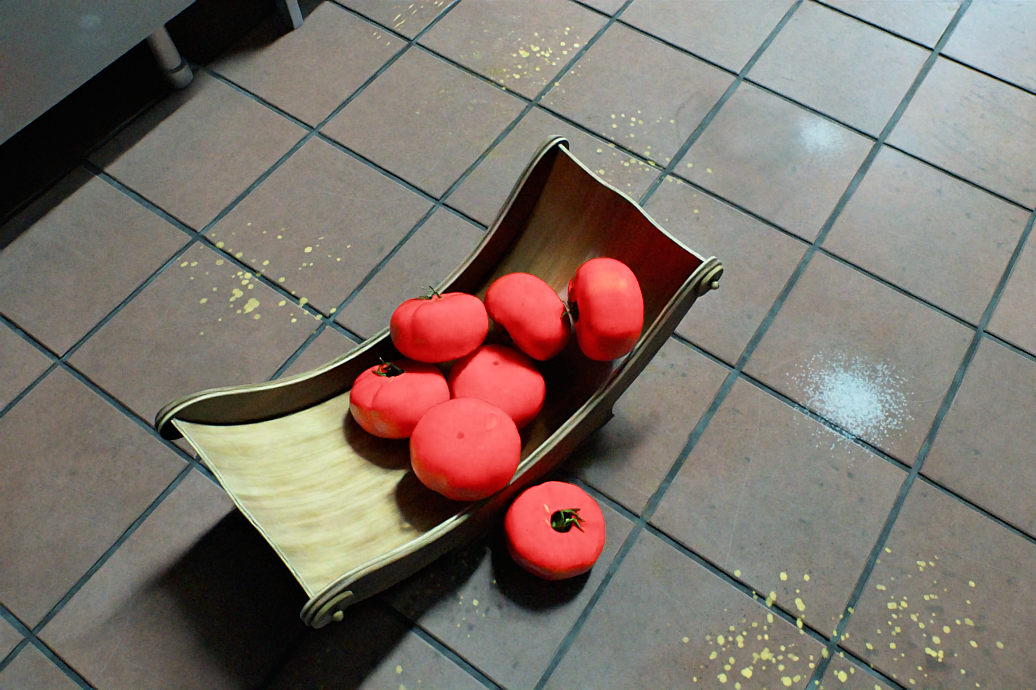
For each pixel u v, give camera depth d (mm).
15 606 698
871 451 785
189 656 680
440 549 644
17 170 935
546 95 1008
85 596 703
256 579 712
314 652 684
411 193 928
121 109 985
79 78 820
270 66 1025
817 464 774
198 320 840
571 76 1025
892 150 973
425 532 665
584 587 715
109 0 803
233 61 1028
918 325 852
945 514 752
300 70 1022
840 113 1002
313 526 602
